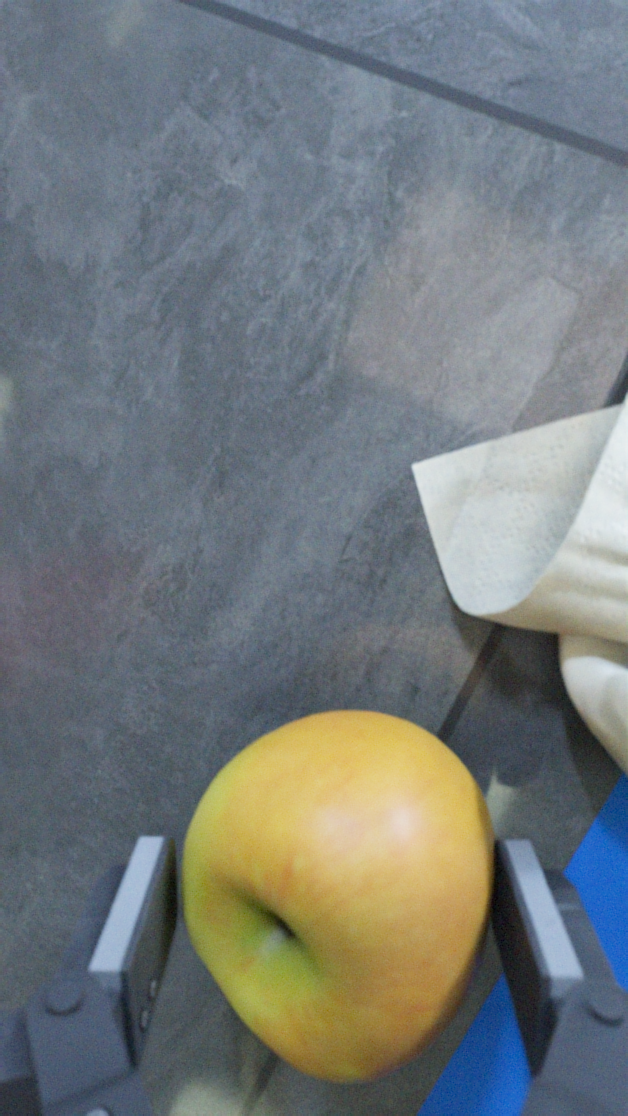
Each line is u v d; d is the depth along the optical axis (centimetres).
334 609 19.6
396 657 19.4
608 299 17.0
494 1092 20.3
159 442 20.2
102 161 19.5
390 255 18.0
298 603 19.8
